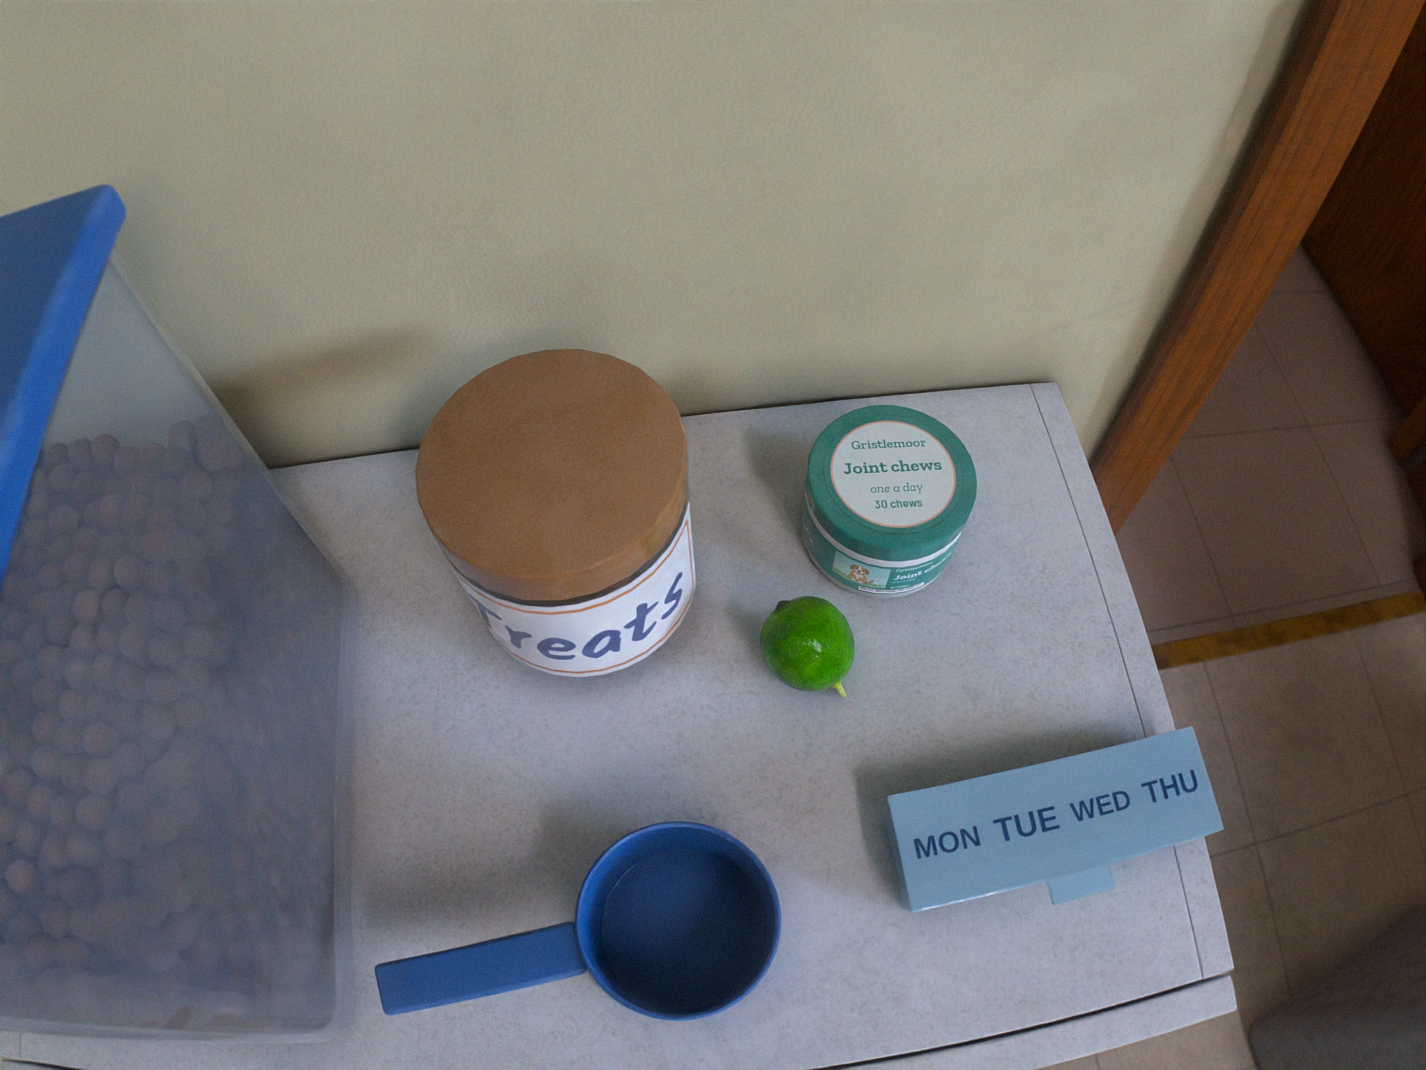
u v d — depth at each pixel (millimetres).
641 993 357
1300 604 1268
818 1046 347
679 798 405
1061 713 417
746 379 495
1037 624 441
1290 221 394
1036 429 500
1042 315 471
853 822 396
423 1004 317
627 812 402
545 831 398
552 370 382
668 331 454
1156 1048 965
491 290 414
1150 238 423
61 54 261
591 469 356
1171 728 410
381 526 481
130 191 324
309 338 422
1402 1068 654
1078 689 423
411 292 407
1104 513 472
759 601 453
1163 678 1222
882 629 443
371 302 408
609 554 337
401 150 337
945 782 404
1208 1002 343
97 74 274
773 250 413
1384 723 1159
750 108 342
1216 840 1098
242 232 357
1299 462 1401
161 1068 335
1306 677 1207
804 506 444
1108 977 353
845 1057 344
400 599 458
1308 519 1344
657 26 305
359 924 376
